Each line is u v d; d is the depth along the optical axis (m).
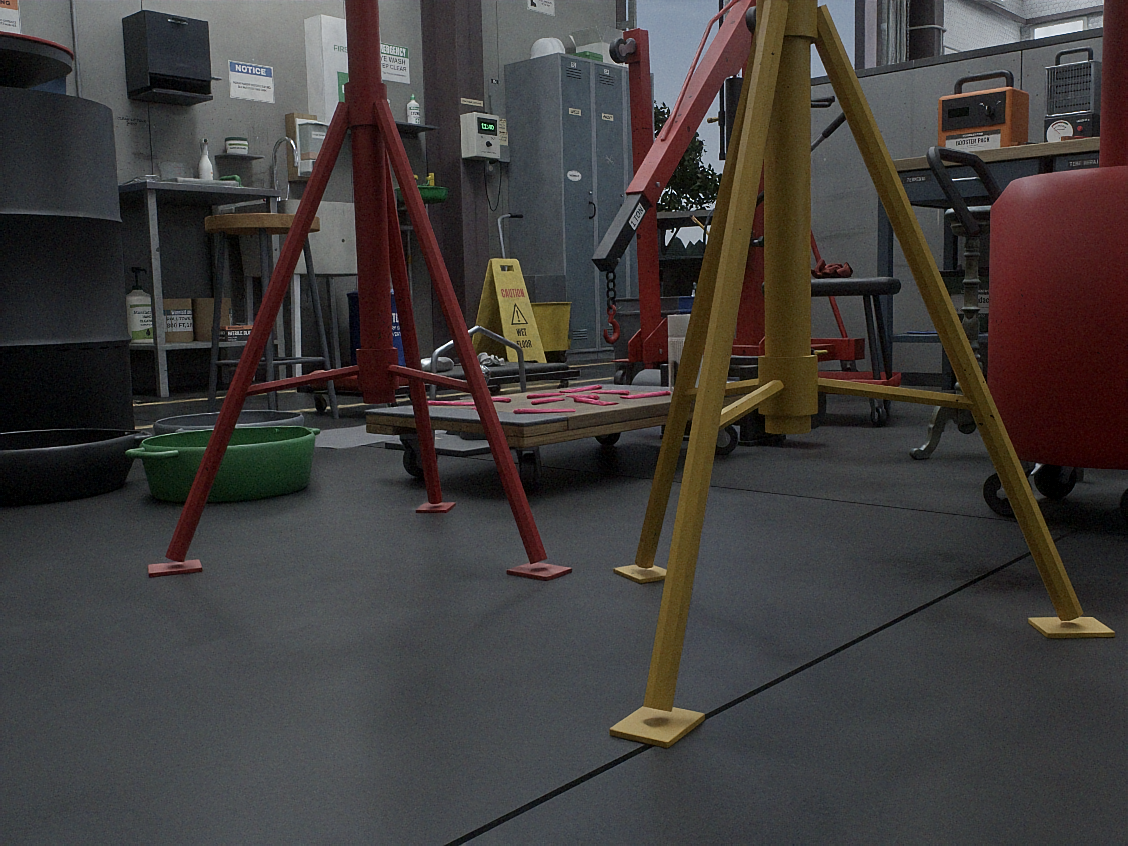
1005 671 1.046
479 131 6.080
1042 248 1.627
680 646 0.932
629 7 7.472
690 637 1.174
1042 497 1.920
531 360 6.113
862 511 1.834
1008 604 1.269
